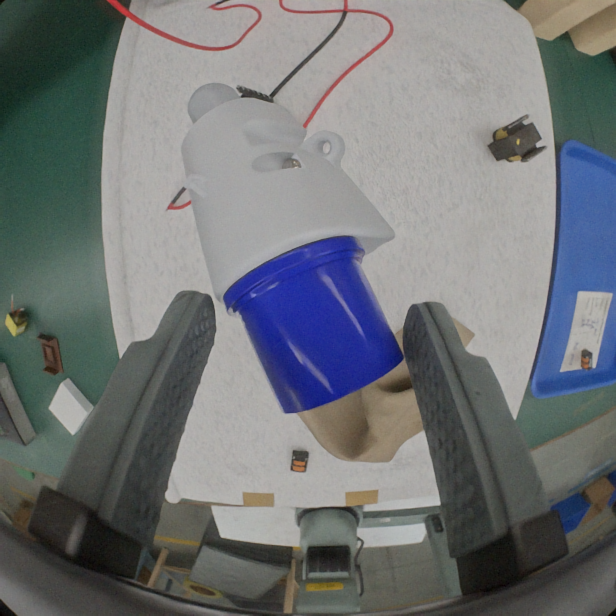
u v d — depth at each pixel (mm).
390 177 276
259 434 356
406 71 245
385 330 88
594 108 253
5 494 1939
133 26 217
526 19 199
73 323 365
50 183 311
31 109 276
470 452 50
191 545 1618
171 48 239
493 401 59
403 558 1583
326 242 83
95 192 316
